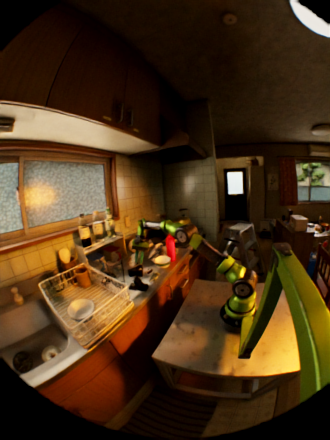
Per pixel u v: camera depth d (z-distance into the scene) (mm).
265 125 2014
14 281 305
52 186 645
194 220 1696
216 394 267
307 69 496
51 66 212
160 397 300
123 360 336
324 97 726
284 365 153
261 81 933
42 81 213
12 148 339
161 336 642
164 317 694
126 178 1197
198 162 1584
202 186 1603
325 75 419
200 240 524
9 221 387
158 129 1008
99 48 372
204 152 1436
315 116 1213
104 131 630
